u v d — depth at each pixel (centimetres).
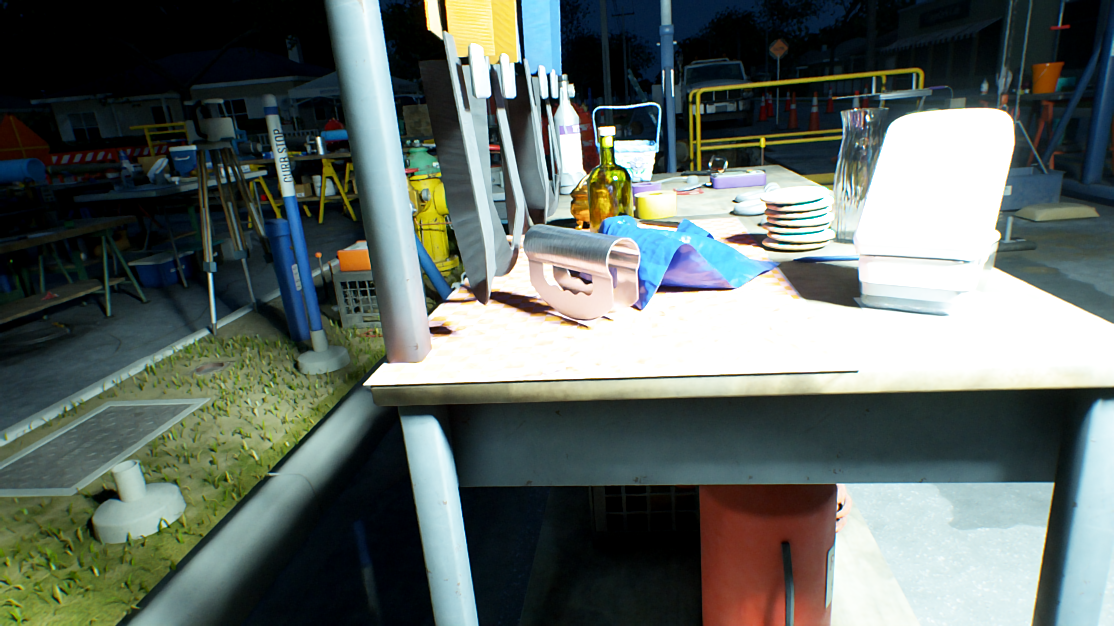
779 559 92.3
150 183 565.0
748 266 90.3
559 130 185.5
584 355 68.2
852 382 60.0
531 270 84.5
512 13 77.4
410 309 68.3
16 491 198.2
